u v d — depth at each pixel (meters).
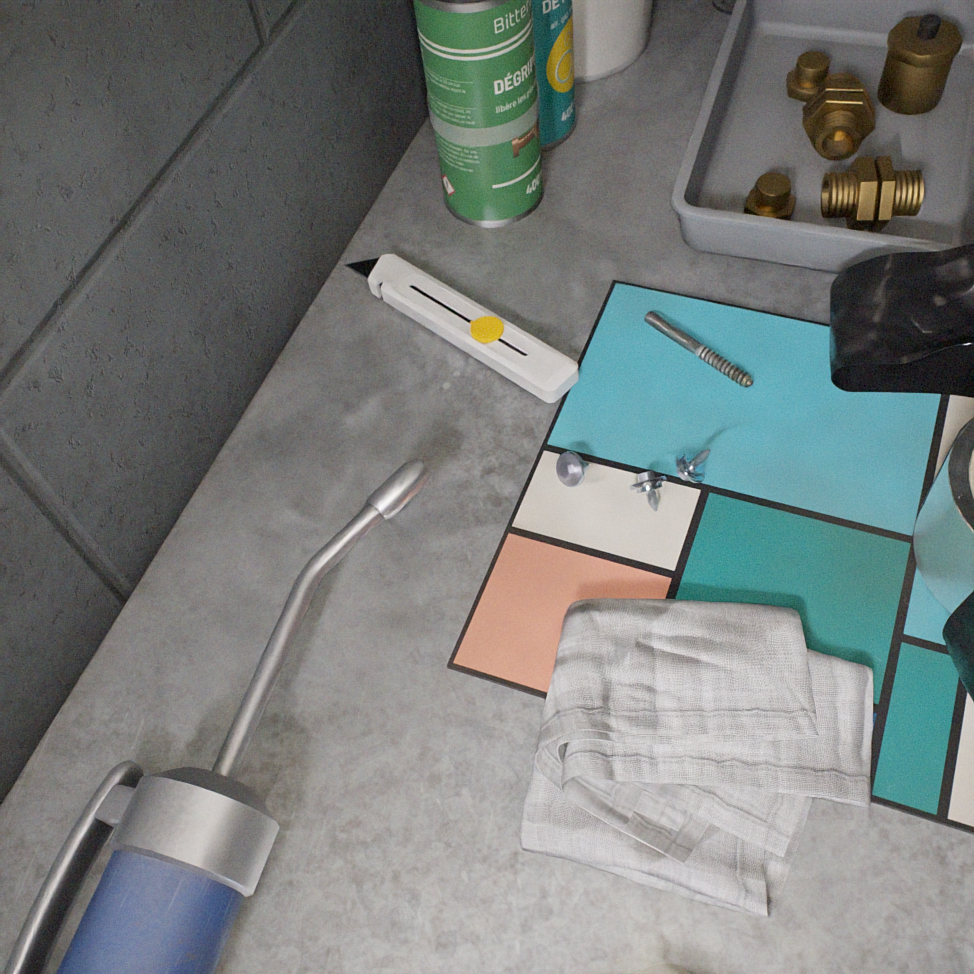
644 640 0.473
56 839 0.473
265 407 0.599
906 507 0.525
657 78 0.730
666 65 0.737
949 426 0.550
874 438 0.549
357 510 0.556
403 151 0.720
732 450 0.553
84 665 0.526
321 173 0.621
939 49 0.646
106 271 0.464
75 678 0.522
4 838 0.475
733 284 0.621
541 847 0.440
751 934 0.428
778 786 0.447
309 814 0.470
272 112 0.555
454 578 0.529
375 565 0.537
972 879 0.433
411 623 0.517
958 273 0.537
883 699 0.473
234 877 0.414
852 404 0.562
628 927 0.433
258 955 0.439
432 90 0.597
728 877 0.425
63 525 0.482
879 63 0.715
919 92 0.668
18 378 0.430
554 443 0.564
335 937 0.441
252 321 0.592
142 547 0.547
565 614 0.491
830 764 0.449
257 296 0.589
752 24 0.740
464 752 0.479
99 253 0.457
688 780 0.449
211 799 0.417
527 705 0.489
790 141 0.680
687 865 0.427
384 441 0.579
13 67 0.386
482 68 0.568
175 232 0.503
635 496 0.542
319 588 0.532
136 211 0.472
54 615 0.493
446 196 0.668
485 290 0.635
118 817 0.445
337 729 0.491
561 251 0.647
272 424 0.592
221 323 0.562
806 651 0.473
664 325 0.594
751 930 0.429
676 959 0.425
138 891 0.400
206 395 0.567
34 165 0.408
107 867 0.417
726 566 0.516
